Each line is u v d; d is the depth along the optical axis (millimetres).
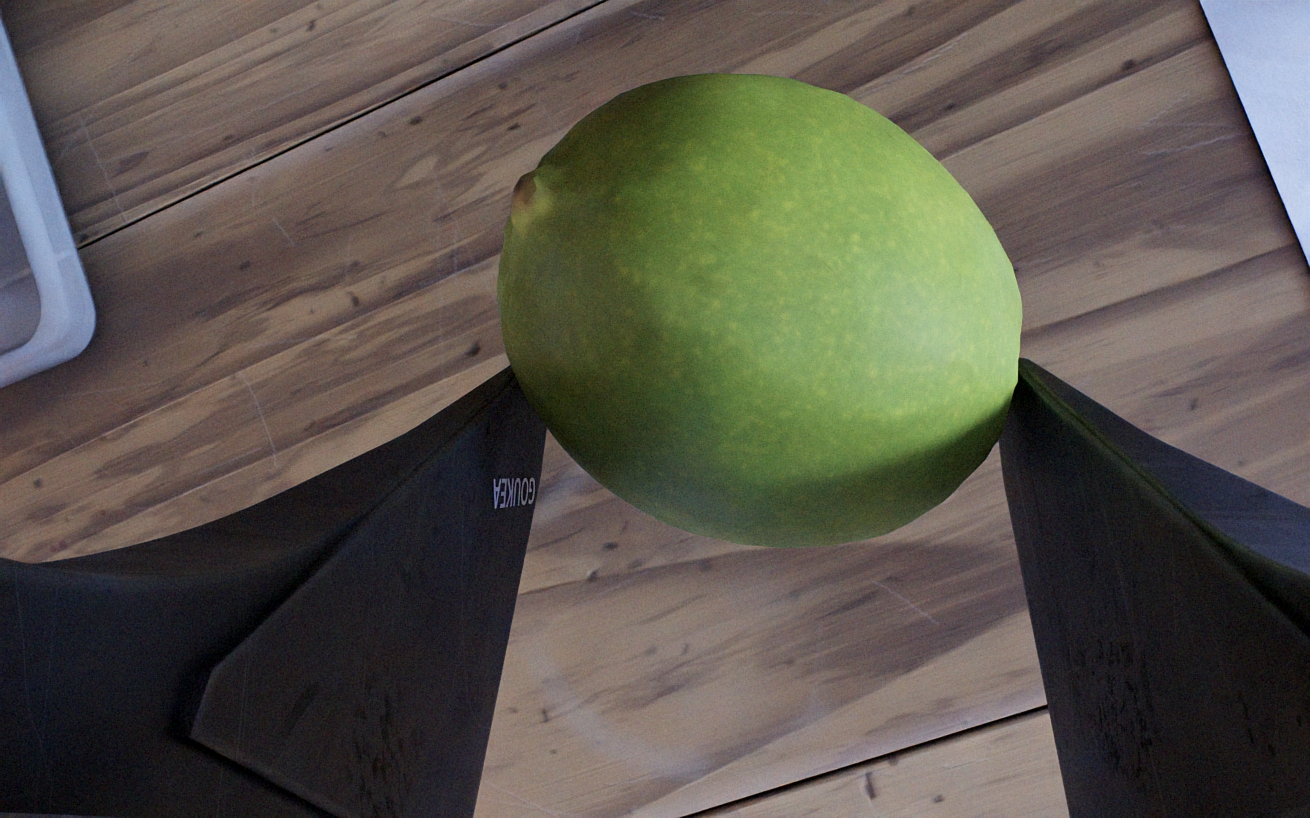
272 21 232
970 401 121
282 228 233
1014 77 203
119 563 76
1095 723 115
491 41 223
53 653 56
